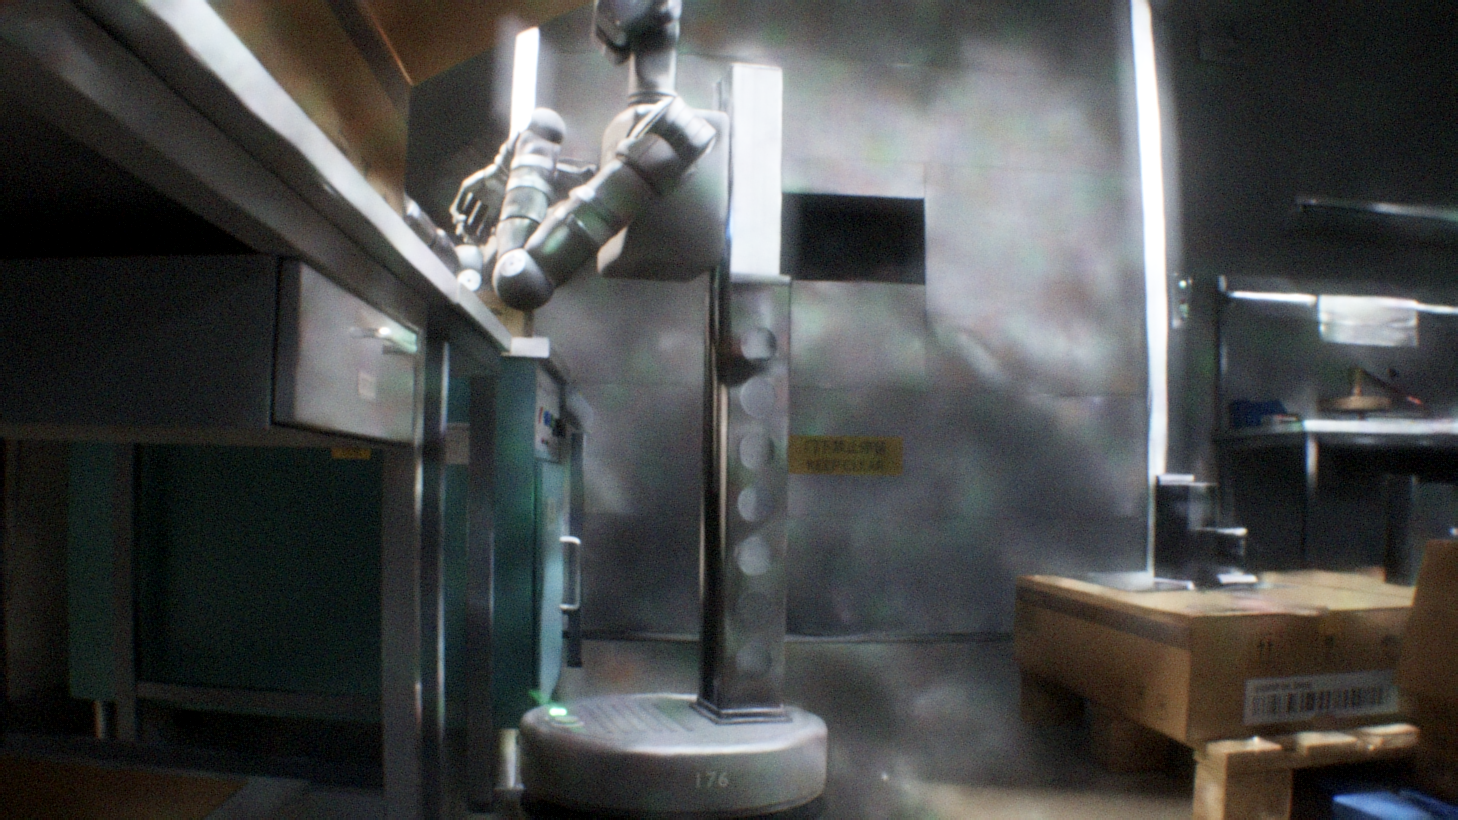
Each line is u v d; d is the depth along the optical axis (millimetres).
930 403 4664
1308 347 4942
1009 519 4659
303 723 2721
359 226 1045
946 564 4637
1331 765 2311
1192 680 1929
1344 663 1947
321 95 1031
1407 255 4997
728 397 1812
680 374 4661
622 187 1633
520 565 2163
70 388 932
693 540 4588
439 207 4760
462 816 2018
